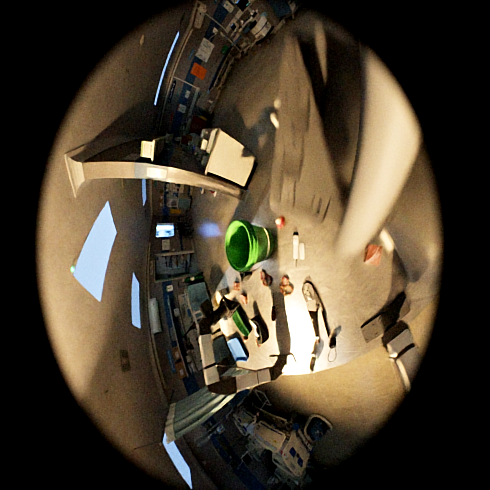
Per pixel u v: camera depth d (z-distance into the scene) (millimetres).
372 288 141
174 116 2480
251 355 624
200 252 4065
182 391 1424
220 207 2546
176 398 1211
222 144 1027
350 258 213
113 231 937
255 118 1404
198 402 786
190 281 3479
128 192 1431
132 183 1579
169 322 2483
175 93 1816
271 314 459
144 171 669
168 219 5053
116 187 894
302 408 728
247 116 1556
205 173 1175
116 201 966
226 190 1485
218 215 2646
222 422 1192
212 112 3159
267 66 848
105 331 412
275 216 454
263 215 509
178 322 2658
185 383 1616
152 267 3127
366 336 125
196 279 3649
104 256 674
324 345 256
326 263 285
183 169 959
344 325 207
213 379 248
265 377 311
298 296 374
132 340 1001
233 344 821
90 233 389
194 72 1506
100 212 556
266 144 1319
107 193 665
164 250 3883
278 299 455
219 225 2620
